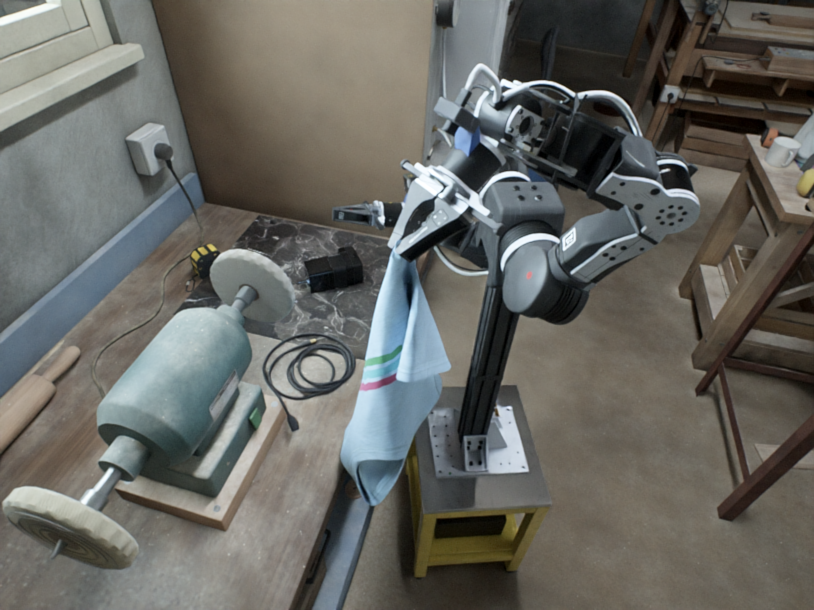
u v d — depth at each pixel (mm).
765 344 2011
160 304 1092
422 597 1508
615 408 2024
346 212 1092
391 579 1541
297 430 885
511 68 4849
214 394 685
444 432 1369
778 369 1916
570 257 681
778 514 1727
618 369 2172
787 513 1731
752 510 1735
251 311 896
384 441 703
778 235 1731
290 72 1113
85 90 980
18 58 862
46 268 978
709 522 1700
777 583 1567
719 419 2001
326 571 1368
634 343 2285
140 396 623
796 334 2024
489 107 555
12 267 909
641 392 2086
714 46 2901
